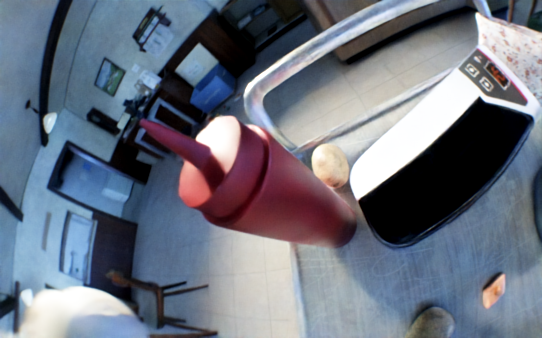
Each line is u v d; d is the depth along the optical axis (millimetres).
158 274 2006
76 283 1624
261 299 1071
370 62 1303
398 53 1150
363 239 176
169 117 2715
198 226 1834
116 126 3115
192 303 1426
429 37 980
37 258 1054
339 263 181
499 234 71
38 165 1673
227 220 79
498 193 87
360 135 228
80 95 2404
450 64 816
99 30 1641
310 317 169
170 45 2233
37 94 1054
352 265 171
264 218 83
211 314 1245
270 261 1167
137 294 2241
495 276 54
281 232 99
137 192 4169
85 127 2878
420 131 108
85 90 2369
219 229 1612
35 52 549
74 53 1694
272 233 97
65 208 2052
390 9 141
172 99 2454
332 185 201
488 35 61
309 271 197
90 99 2561
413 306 111
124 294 2328
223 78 2434
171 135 68
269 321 961
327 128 1331
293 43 2212
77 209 2277
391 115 209
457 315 69
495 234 76
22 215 1012
